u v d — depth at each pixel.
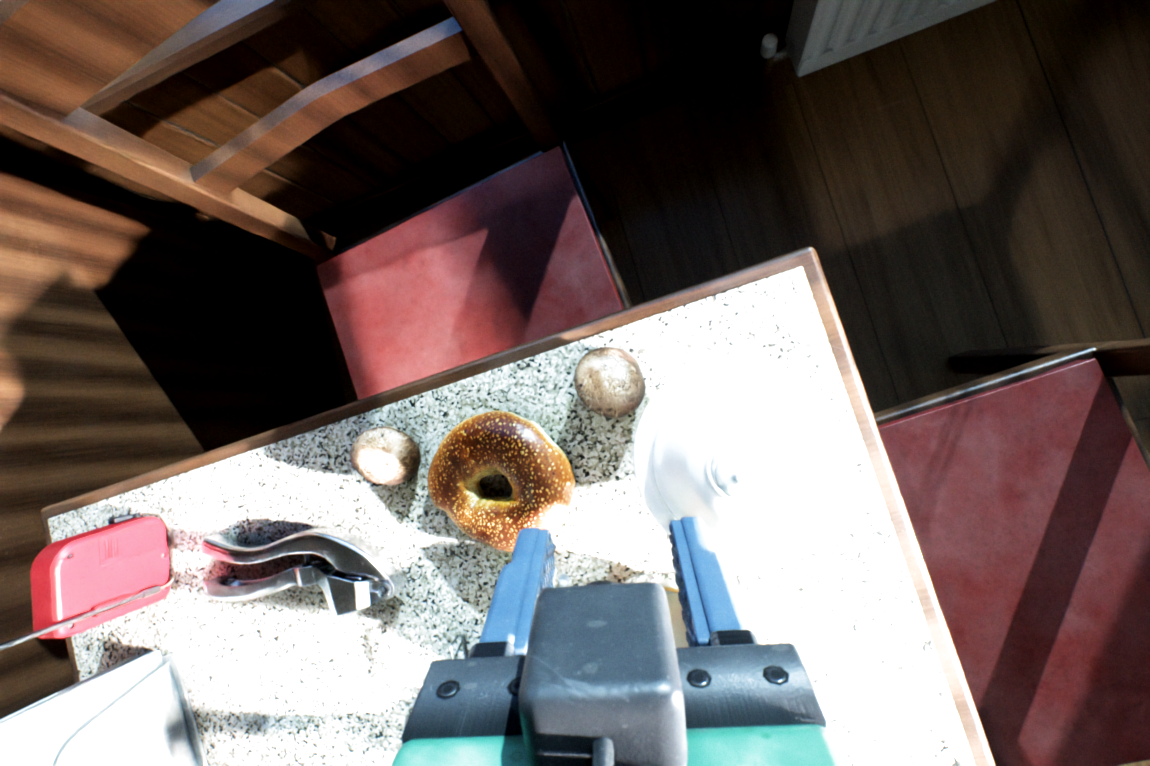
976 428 0.582
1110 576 0.551
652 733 0.086
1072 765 0.554
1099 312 0.946
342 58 0.777
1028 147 0.977
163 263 0.928
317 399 1.193
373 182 1.128
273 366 1.099
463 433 0.390
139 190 0.941
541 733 0.087
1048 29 0.974
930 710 0.341
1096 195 0.952
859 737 0.350
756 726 0.097
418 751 0.098
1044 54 0.975
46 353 0.723
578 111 1.057
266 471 0.458
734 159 1.094
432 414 0.424
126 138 0.523
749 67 1.067
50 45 0.416
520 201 0.707
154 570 0.462
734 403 0.283
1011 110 0.985
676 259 1.116
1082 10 0.963
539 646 0.096
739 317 0.373
